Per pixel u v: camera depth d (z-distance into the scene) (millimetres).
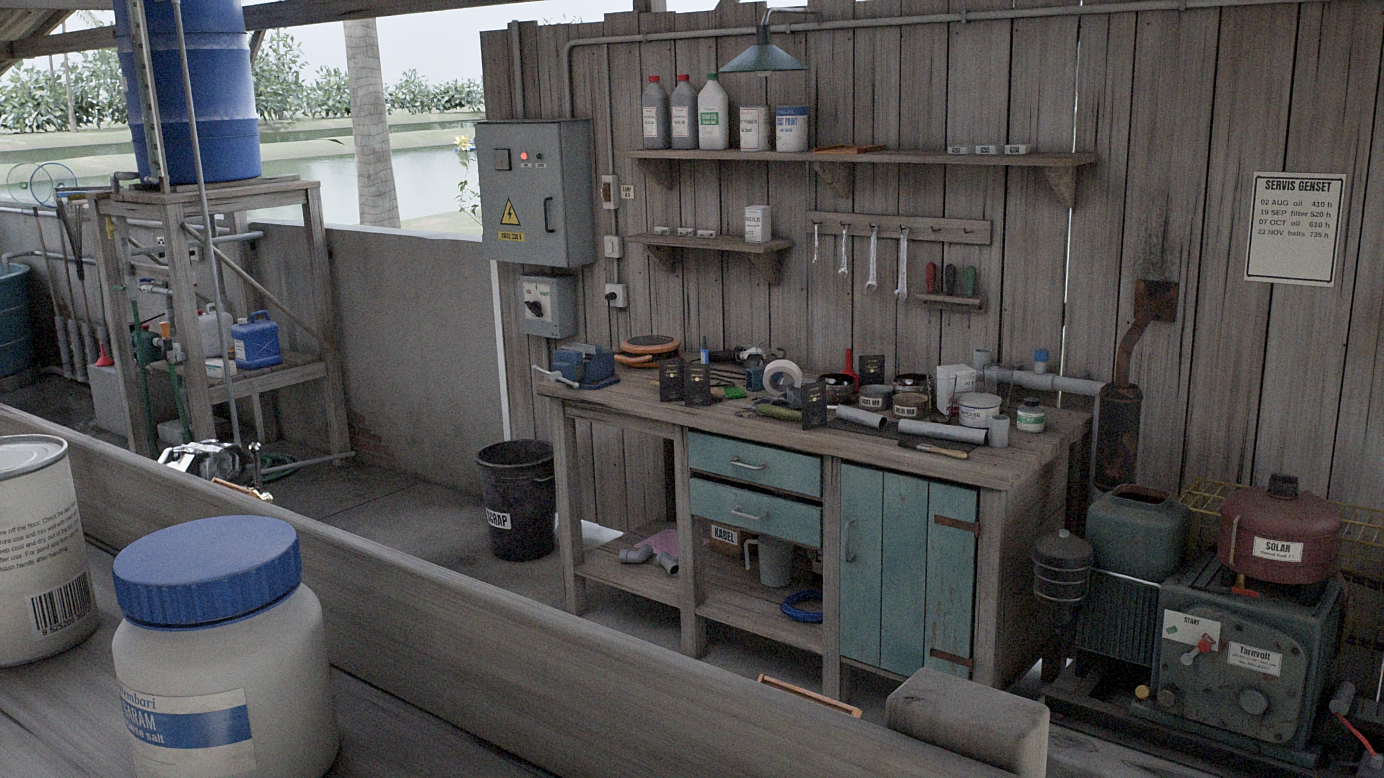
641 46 3949
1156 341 3067
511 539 4407
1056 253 3187
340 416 5599
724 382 3686
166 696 454
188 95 4719
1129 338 2885
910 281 3500
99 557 759
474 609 507
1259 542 2465
